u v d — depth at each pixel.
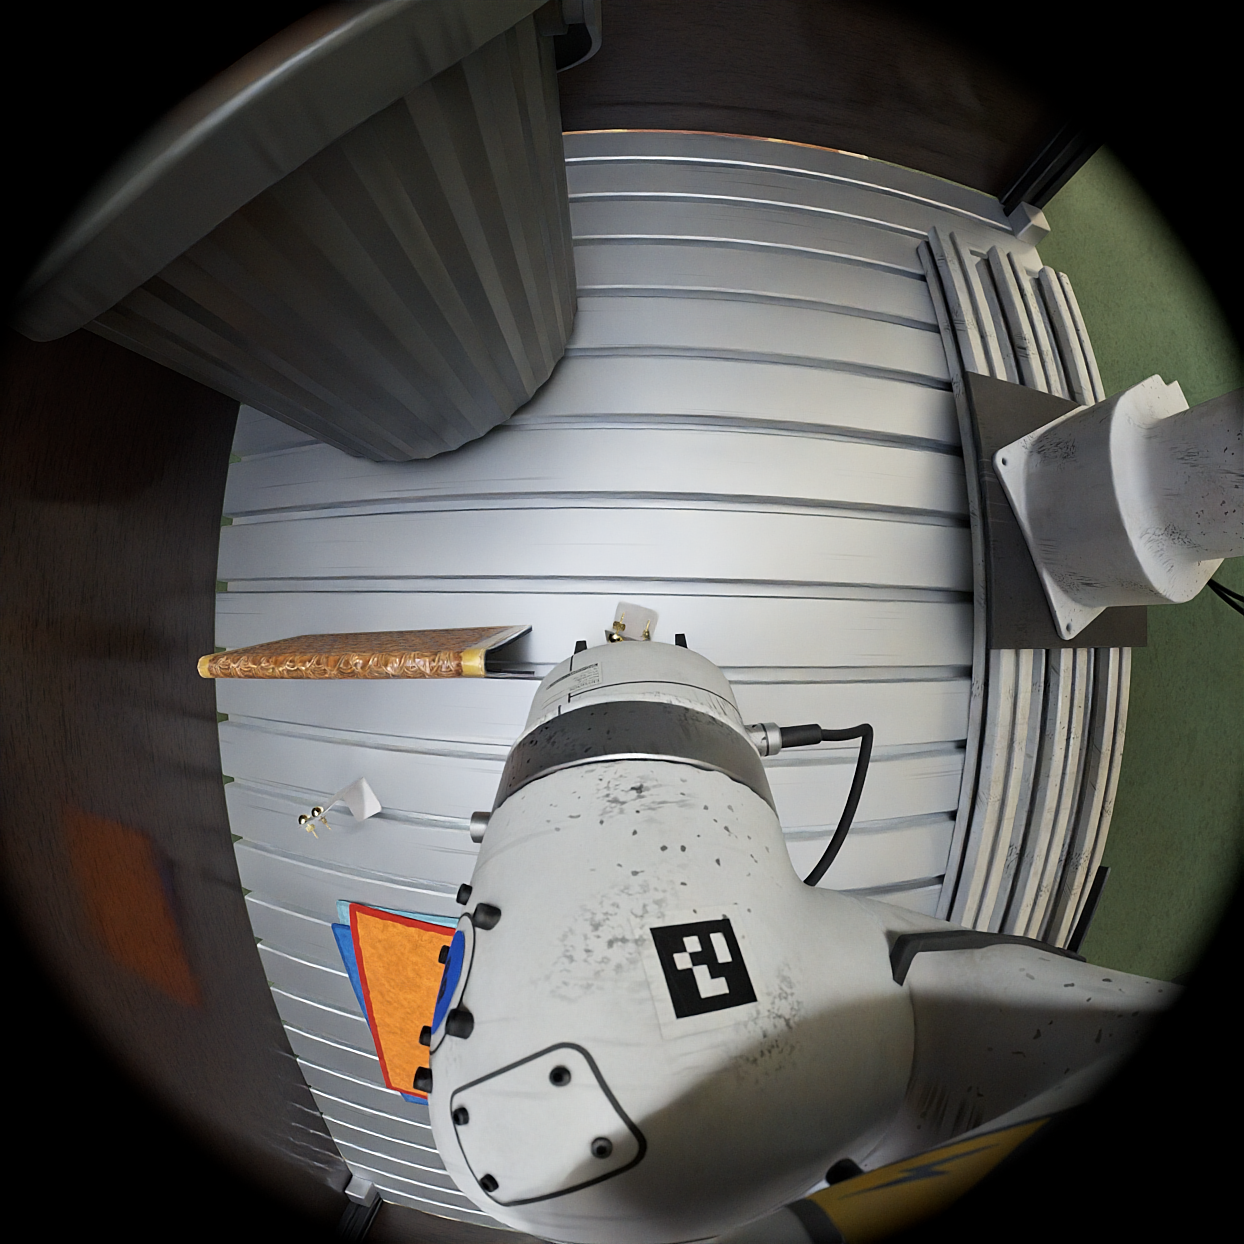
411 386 0.178
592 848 0.073
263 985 0.269
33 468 0.126
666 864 0.070
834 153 0.266
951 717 0.258
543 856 0.075
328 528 0.276
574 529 0.269
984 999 0.053
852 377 0.264
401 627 0.273
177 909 0.208
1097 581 0.181
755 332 0.267
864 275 0.264
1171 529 0.132
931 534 0.260
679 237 0.271
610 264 0.272
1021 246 0.258
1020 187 0.229
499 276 0.152
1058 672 0.228
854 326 0.264
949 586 0.259
